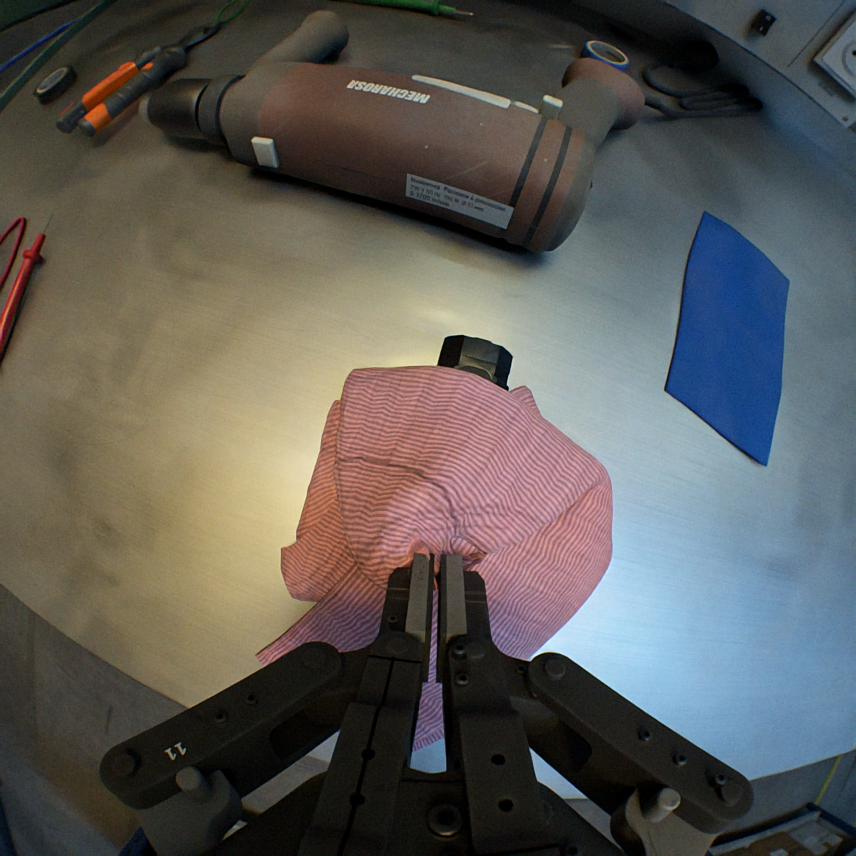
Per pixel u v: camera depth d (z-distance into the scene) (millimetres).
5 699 765
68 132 200
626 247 228
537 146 158
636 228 233
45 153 212
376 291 208
